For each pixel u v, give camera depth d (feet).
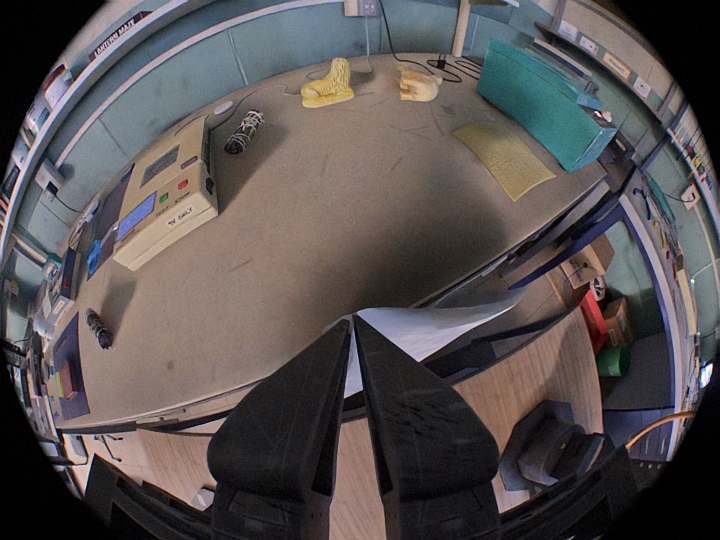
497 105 1.090
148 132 1.122
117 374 0.521
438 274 0.685
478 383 1.043
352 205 0.792
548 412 0.882
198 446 0.871
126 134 0.961
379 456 0.177
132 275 0.710
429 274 0.686
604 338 2.170
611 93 1.016
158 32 0.450
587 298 2.601
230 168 0.912
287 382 0.165
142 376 0.538
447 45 1.593
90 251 0.773
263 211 0.796
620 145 1.066
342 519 0.722
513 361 1.072
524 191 0.816
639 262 1.704
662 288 0.636
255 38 1.002
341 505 0.772
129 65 0.499
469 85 1.283
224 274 0.701
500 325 3.101
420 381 0.165
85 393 0.420
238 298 0.668
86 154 0.718
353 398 2.375
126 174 1.006
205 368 0.576
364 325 0.282
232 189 0.854
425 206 0.786
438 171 0.857
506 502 0.660
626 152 1.022
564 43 1.144
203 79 1.083
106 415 0.415
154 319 0.633
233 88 1.317
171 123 1.222
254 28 0.913
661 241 0.734
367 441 0.950
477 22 1.274
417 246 0.724
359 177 0.845
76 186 0.799
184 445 0.856
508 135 0.994
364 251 0.721
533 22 1.105
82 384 0.435
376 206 0.788
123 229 0.606
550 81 0.628
